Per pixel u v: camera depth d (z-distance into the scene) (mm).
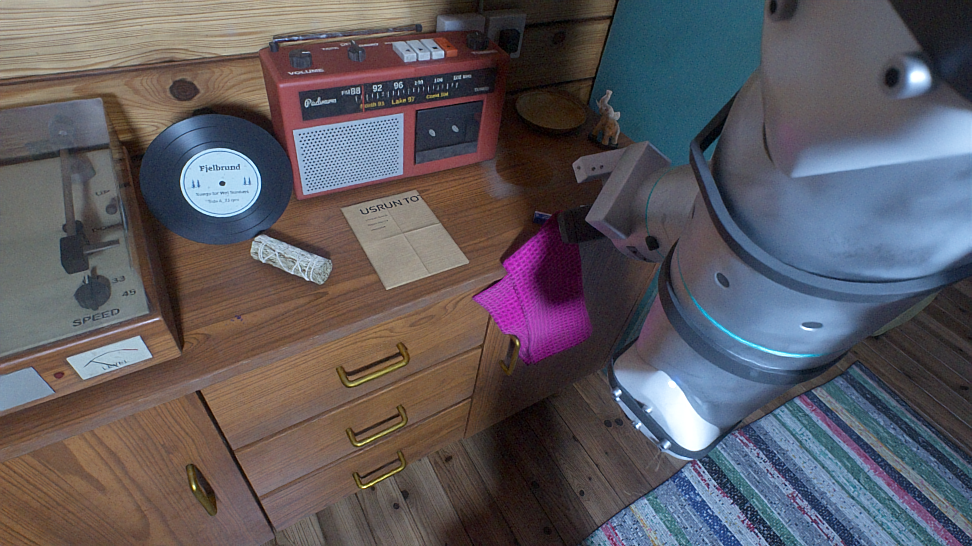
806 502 1294
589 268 886
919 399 1581
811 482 1335
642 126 1101
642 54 1045
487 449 1295
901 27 95
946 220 144
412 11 859
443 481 1225
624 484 1275
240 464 723
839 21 110
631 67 1079
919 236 152
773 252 192
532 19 998
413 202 792
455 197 821
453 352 831
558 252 759
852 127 114
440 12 887
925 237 152
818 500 1302
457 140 859
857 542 1238
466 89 767
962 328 1835
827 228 166
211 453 667
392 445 951
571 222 585
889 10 97
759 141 171
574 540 1167
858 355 1680
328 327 612
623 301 1077
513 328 818
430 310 712
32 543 600
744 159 183
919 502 1332
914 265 166
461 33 807
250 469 744
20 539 584
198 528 780
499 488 1230
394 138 762
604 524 1196
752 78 185
